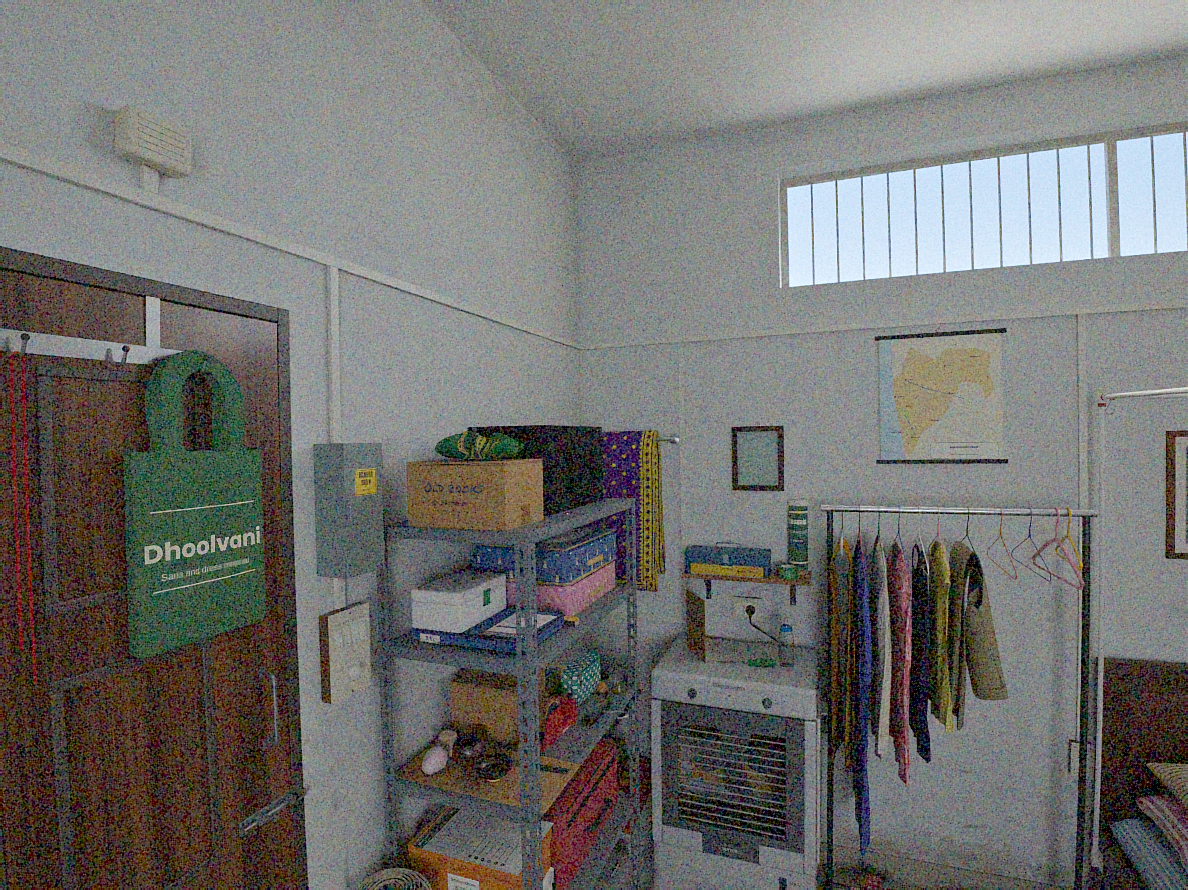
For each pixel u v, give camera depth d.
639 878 2.095
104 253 0.950
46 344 0.873
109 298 0.958
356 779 1.454
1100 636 2.013
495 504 1.404
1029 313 2.153
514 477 1.437
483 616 1.579
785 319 2.482
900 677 2.008
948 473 2.272
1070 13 1.784
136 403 0.997
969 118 2.219
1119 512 2.073
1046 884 2.159
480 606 1.566
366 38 1.513
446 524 1.456
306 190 1.336
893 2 1.753
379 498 1.423
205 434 1.112
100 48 0.939
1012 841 2.207
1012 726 2.204
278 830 1.241
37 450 0.864
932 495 2.294
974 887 2.248
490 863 1.442
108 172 0.954
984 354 2.213
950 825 2.285
